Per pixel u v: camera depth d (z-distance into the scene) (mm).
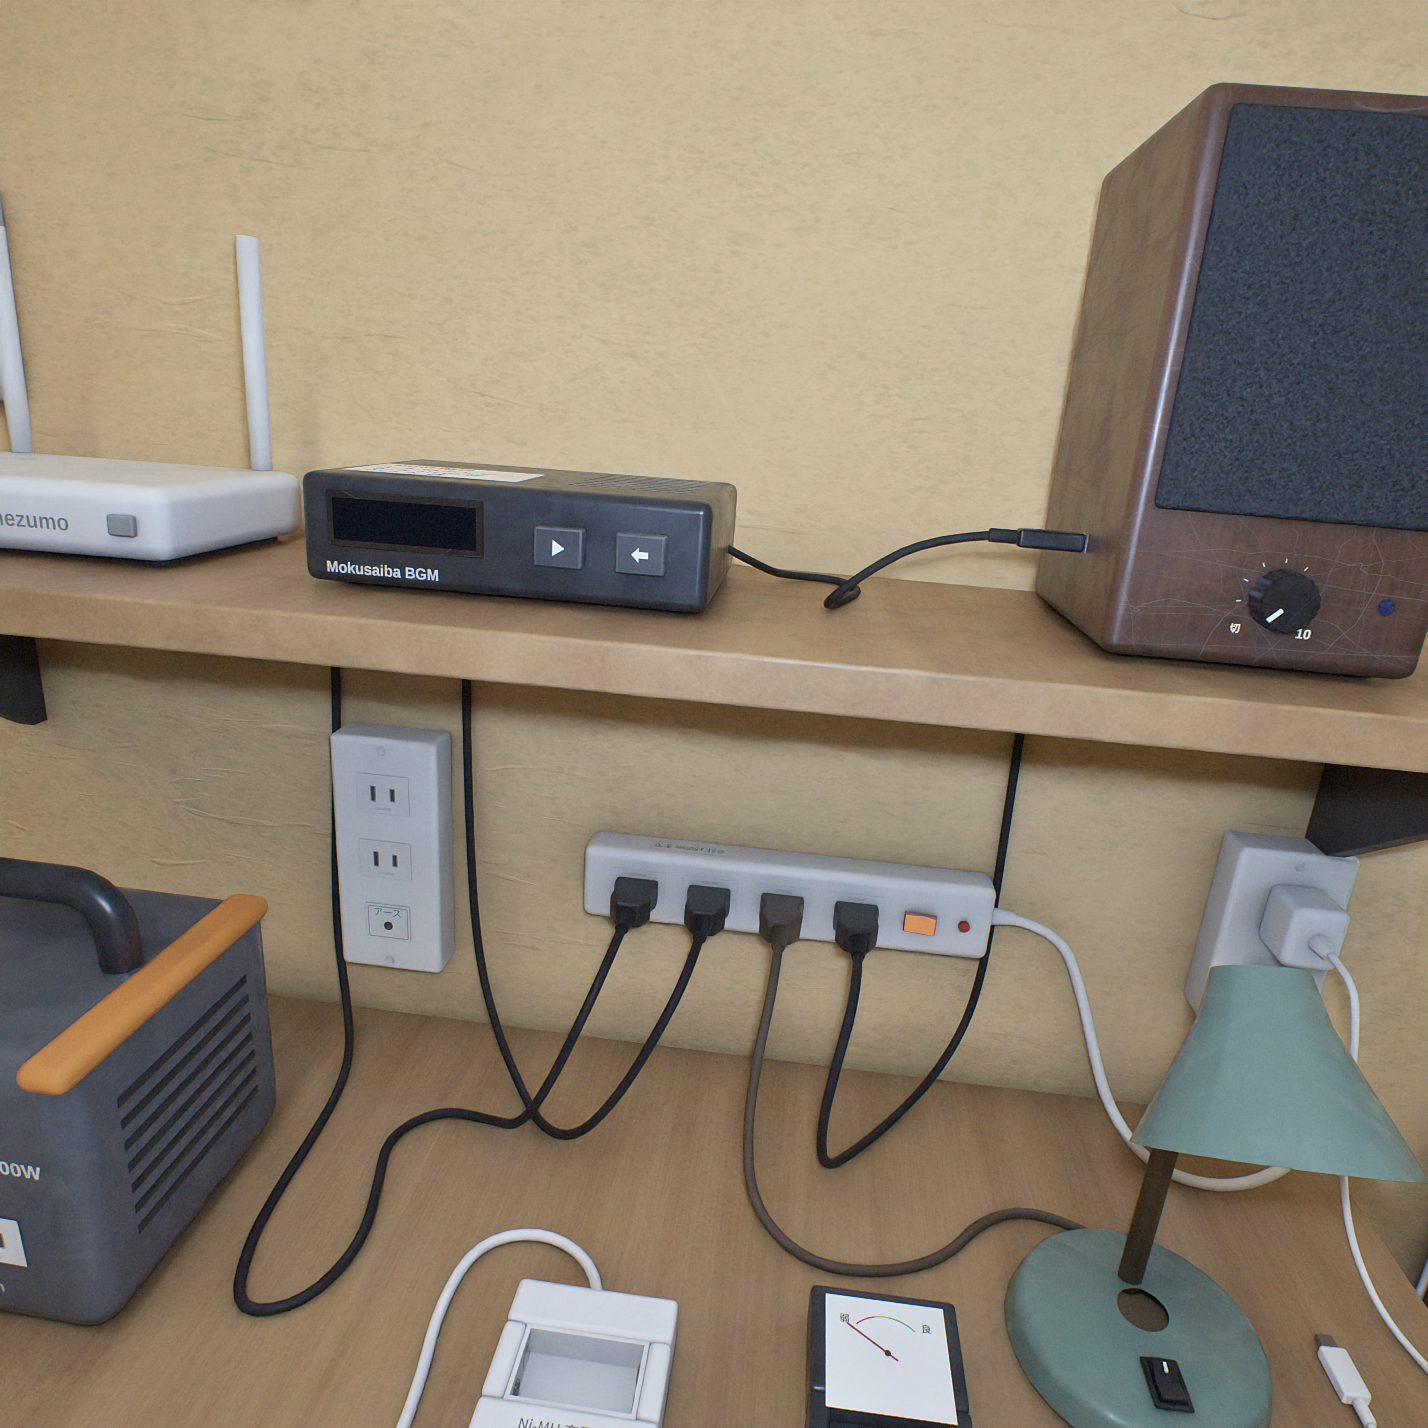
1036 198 492
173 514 406
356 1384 417
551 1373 417
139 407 574
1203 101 312
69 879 434
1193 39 464
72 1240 405
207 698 627
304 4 499
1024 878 606
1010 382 520
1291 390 328
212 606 355
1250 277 319
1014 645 385
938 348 519
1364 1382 448
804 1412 419
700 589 380
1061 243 497
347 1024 630
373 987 683
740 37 484
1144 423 343
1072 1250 489
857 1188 547
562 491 377
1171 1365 422
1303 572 349
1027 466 532
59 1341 423
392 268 535
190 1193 474
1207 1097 342
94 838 670
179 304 553
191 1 504
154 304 554
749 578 496
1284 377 327
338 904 647
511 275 530
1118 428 371
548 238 522
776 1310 468
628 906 568
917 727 584
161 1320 437
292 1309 449
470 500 378
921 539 550
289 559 456
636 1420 384
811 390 532
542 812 627
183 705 631
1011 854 602
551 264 526
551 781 620
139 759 647
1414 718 322
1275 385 328
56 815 667
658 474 554
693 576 378
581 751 611
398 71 505
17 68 523
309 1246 483
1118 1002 626
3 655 602
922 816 601
